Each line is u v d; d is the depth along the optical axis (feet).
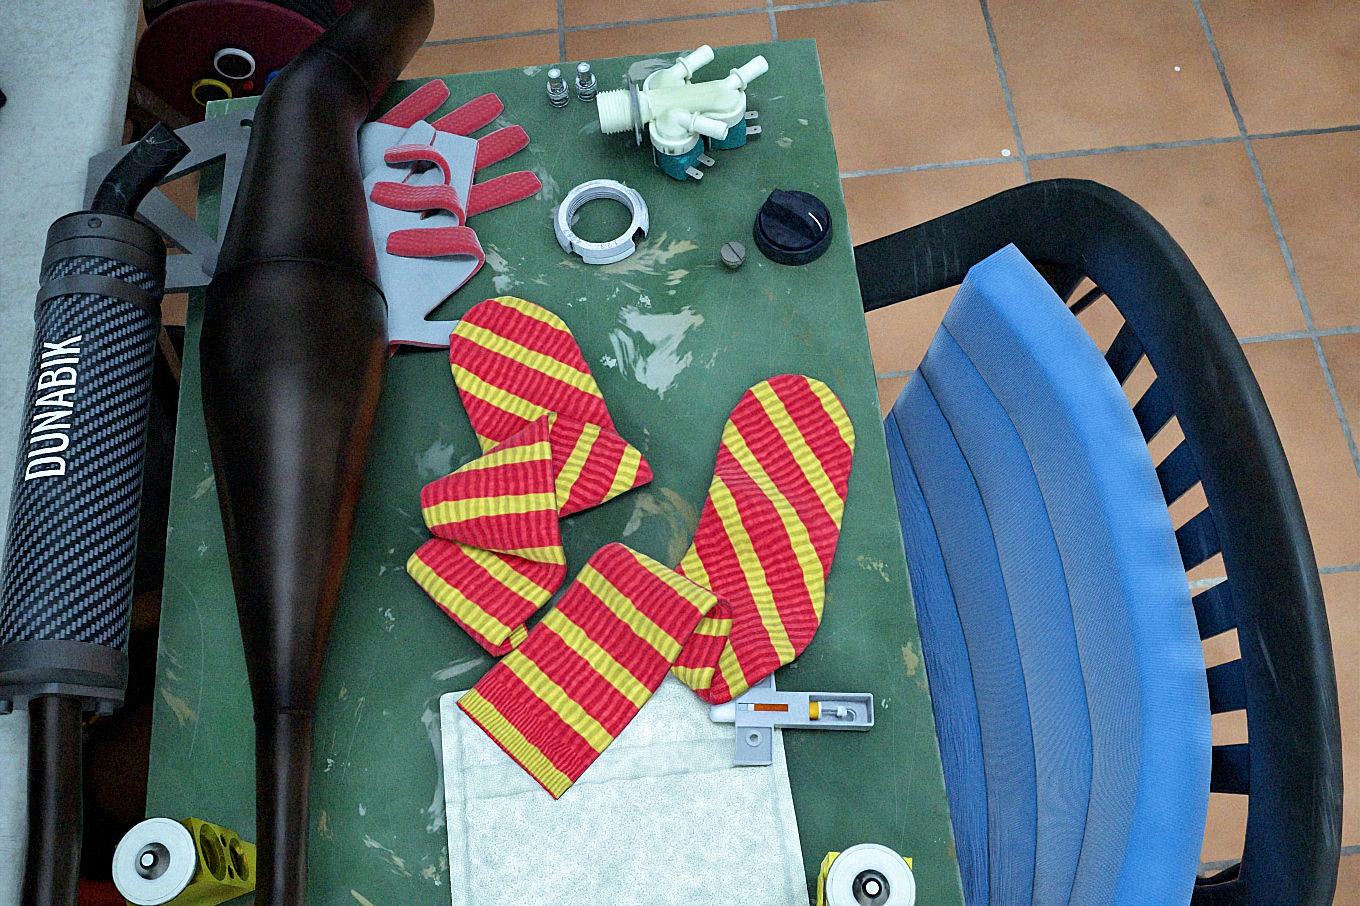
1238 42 5.573
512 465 2.250
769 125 2.649
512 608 2.186
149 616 4.684
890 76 5.577
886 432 3.005
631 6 5.818
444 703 2.160
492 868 2.042
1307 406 4.817
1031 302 2.275
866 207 5.291
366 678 2.193
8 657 1.771
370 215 2.501
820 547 2.218
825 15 5.742
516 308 2.458
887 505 2.281
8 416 2.222
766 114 2.661
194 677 2.207
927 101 5.509
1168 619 2.039
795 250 2.474
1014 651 2.495
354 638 2.224
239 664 2.214
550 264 2.530
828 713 2.120
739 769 2.074
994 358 2.384
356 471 2.135
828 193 2.570
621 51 5.708
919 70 5.584
